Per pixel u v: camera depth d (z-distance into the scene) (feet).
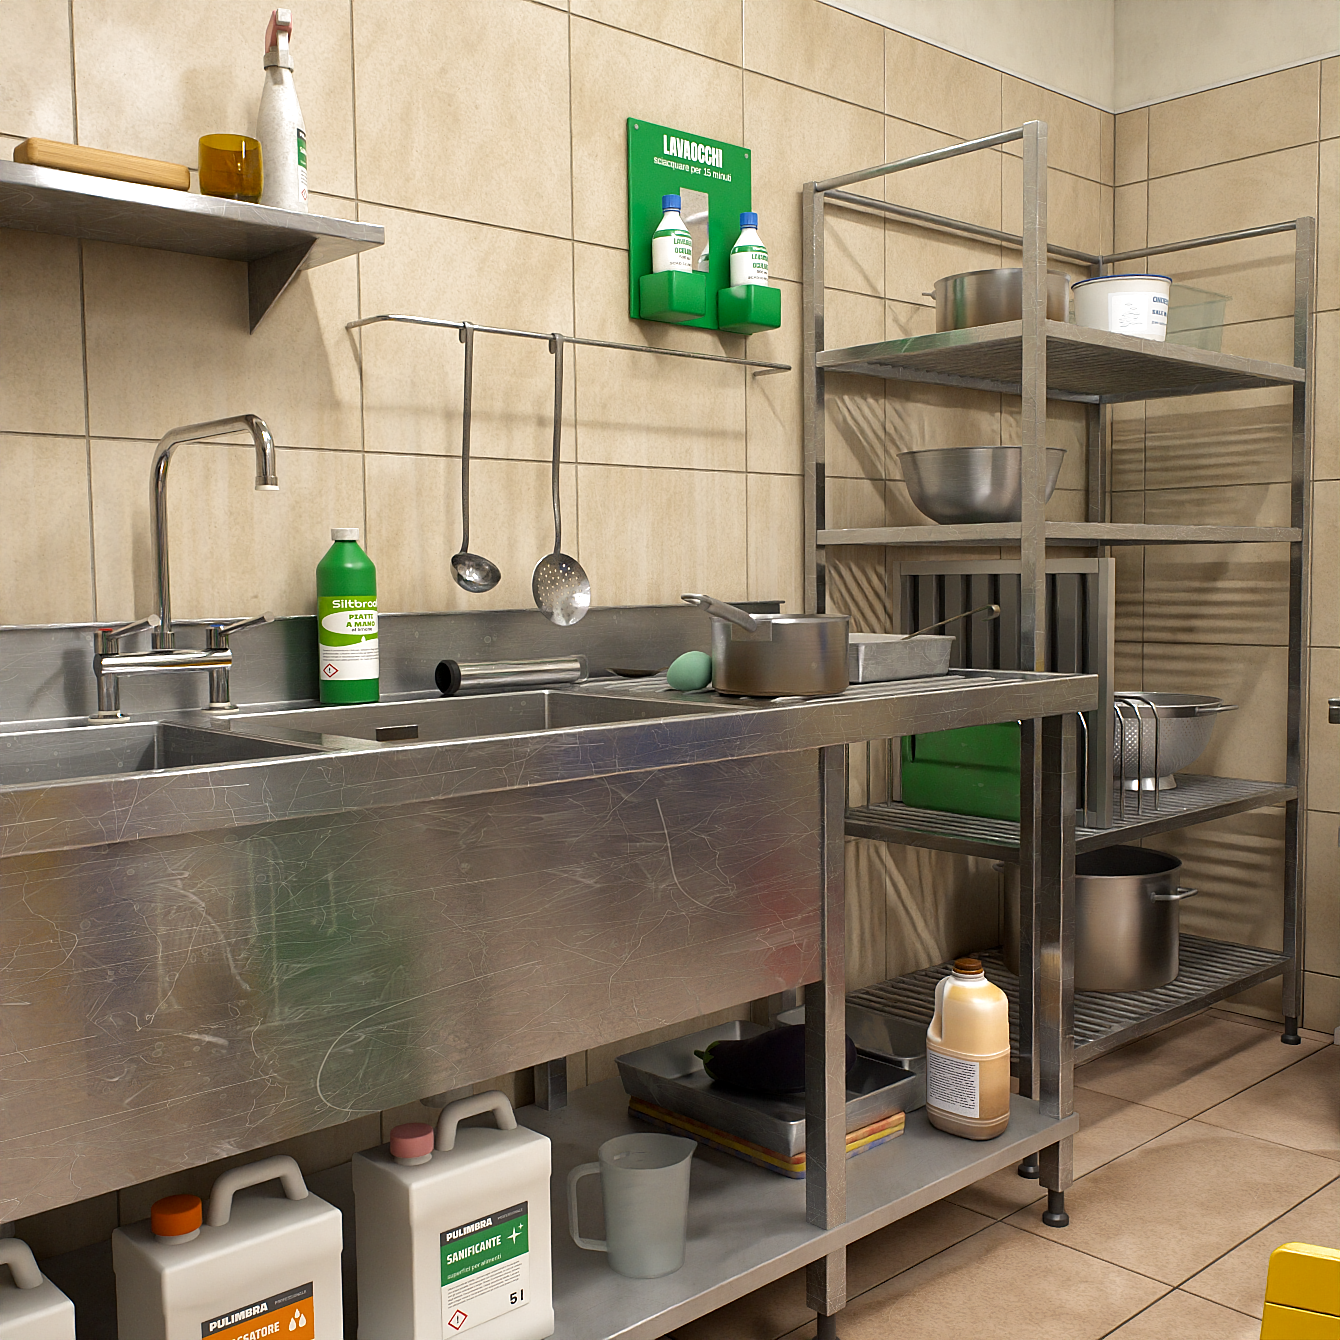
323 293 6.969
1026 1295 6.965
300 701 6.903
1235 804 9.790
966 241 10.379
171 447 6.075
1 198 5.505
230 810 4.293
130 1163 4.249
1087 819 8.852
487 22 7.536
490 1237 5.301
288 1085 4.585
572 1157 7.203
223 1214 4.764
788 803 6.110
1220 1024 11.043
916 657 7.666
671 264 8.128
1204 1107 9.355
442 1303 5.170
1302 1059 10.264
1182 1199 8.000
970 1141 7.344
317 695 6.972
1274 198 10.718
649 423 8.414
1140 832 8.957
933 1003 9.552
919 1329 6.665
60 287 6.139
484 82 7.540
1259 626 10.986
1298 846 10.455
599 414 8.158
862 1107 7.181
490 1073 5.119
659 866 5.625
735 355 8.863
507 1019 5.159
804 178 9.209
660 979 5.655
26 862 4.011
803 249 9.157
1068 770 7.518
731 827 5.885
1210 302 11.124
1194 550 11.334
